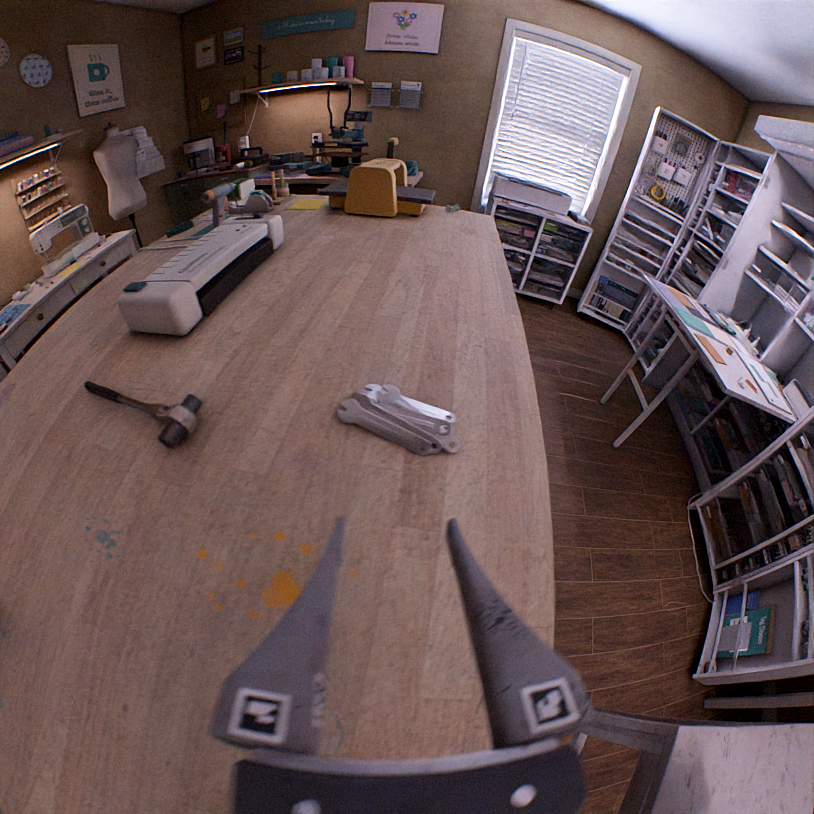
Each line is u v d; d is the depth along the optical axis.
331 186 0.785
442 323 0.455
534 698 0.075
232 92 1.422
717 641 0.674
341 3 0.902
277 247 0.599
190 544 0.226
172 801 0.077
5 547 0.155
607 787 0.462
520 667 0.088
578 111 1.357
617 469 1.395
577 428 1.542
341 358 0.387
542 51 1.062
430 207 0.885
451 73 1.321
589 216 1.936
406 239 0.665
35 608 0.136
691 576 1.019
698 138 0.919
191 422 0.281
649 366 1.875
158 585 0.197
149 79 0.961
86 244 1.053
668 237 1.534
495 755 0.061
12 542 0.163
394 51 1.223
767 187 0.625
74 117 0.654
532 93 1.346
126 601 0.179
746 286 1.085
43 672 0.101
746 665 0.493
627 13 0.560
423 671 0.188
